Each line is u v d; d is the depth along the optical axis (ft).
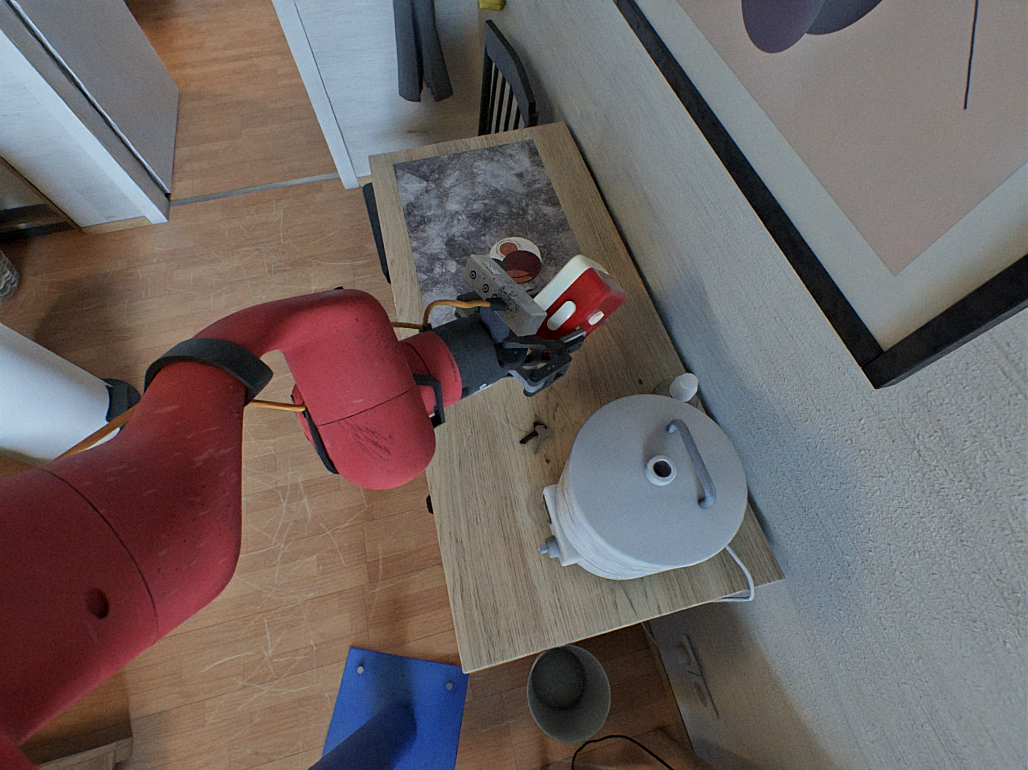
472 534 2.120
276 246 6.689
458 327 1.408
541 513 2.159
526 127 3.691
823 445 1.716
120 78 6.518
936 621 1.426
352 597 4.652
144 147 6.717
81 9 5.999
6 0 4.879
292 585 4.705
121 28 6.847
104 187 6.298
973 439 1.201
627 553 1.391
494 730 4.164
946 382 1.234
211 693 4.305
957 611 1.352
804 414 1.775
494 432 2.337
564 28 3.161
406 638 4.489
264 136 7.751
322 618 4.571
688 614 3.397
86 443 0.766
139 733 4.176
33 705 0.459
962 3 0.979
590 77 2.938
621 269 2.787
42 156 5.776
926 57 1.066
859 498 1.608
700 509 1.436
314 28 5.313
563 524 1.823
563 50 3.266
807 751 2.283
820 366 1.644
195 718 4.221
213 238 6.767
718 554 2.074
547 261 2.814
